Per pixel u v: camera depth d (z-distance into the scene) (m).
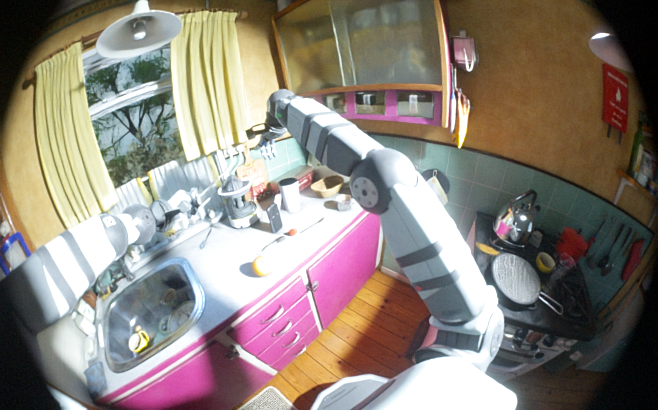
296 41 0.702
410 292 1.272
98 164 0.336
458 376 0.110
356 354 0.920
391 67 0.542
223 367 0.445
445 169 0.832
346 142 0.232
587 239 0.291
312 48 0.684
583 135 0.230
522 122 0.466
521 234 0.441
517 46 0.310
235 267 0.614
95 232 0.101
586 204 0.287
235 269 0.605
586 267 0.288
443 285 0.178
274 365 0.696
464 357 0.139
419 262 0.197
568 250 0.302
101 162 0.346
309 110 0.274
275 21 0.666
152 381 0.225
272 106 0.349
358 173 0.221
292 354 0.793
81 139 0.231
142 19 0.156
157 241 0.700
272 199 1.055
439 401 0.093
